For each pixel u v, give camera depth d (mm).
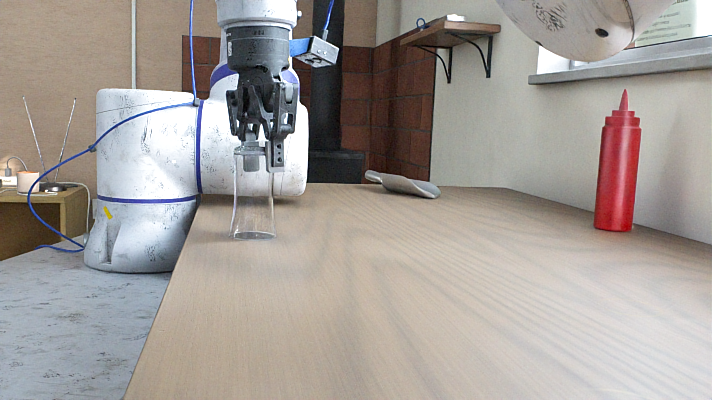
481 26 1617
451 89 1996
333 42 2513
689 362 426
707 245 872
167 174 1020
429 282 608
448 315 507
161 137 1003
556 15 326
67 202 2547
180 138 1007
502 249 783
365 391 359
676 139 973
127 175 1003
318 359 403
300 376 376
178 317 473
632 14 295
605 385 382
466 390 366
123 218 1012
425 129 2236
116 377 614
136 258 1000
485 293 577
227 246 732
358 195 1268
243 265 644
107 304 841
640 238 905
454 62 1973
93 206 2936
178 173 1022
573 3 306
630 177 942
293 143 1032
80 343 698
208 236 786
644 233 951
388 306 524
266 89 753
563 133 1310
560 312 528
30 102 2859
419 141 2307
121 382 604
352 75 3095
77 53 2868
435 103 2153
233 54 754
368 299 542
